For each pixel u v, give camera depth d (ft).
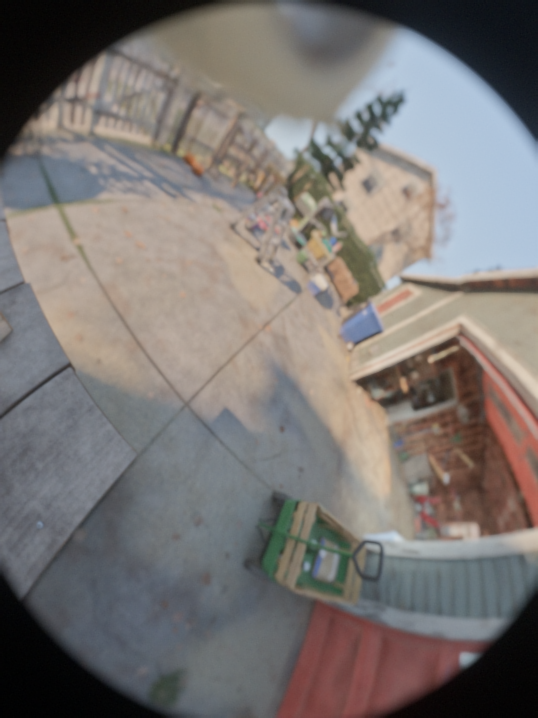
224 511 2.839
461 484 13.442
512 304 3.932
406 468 14.409
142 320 2.970
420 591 1.846
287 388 5.582
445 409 10.535
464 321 5.710
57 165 1.756
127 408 2.340
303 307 9.015
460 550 1.839
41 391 0.365
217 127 5.957
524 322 3.208
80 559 1.085
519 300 3.698
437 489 15.347
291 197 15.471
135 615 1.156
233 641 1.691
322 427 6.285
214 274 4.956
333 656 1.796
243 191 9.904
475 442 10.550
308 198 13.302
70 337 1.907
